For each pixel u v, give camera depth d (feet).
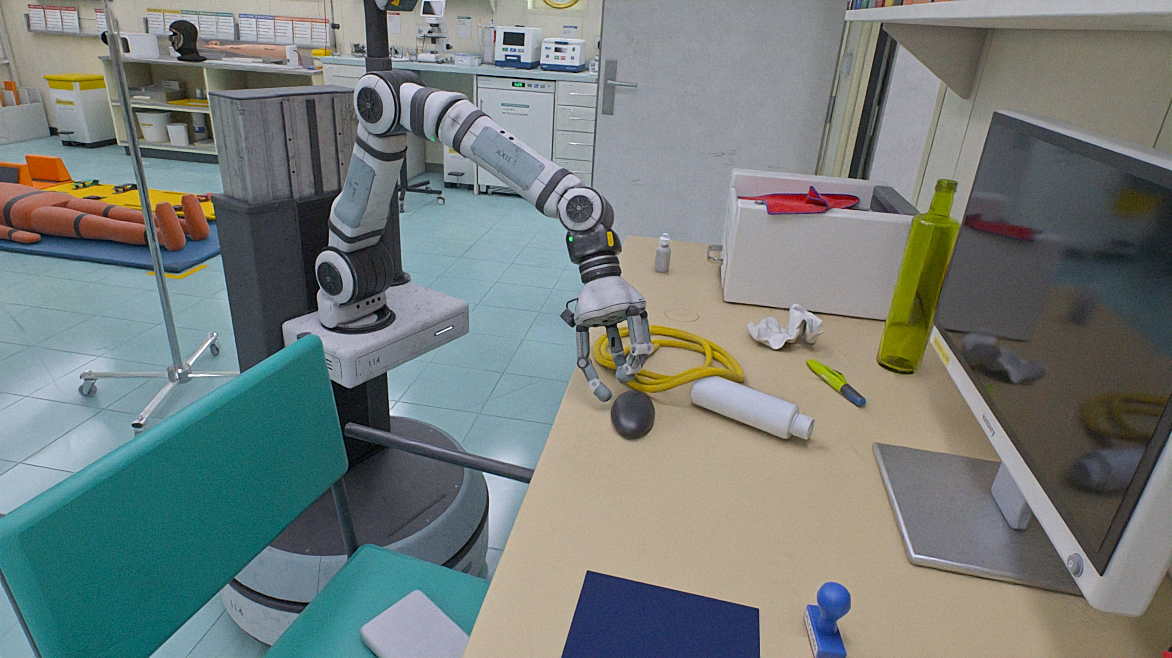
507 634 1.989
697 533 2.425
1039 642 2.064
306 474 3.143
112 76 17.528
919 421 3.209
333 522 4.612
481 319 9.786
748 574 2.257
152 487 2.387
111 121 19.249
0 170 13.497
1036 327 2.191
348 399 4.997
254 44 17.939
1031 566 2.307
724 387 3.101
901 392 3.459
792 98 9.340
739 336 3.977
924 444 3.030
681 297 4.490
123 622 2.312
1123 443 1.684
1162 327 1.601
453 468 5.223
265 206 4.035
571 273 11.725
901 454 2.881
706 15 9.103
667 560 2.295
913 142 8.262
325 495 4.859
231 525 2.736
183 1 17.851
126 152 18.206
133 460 2.313
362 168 3.808
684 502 2.577
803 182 5.019
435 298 4.820
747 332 4.034
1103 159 1.943
